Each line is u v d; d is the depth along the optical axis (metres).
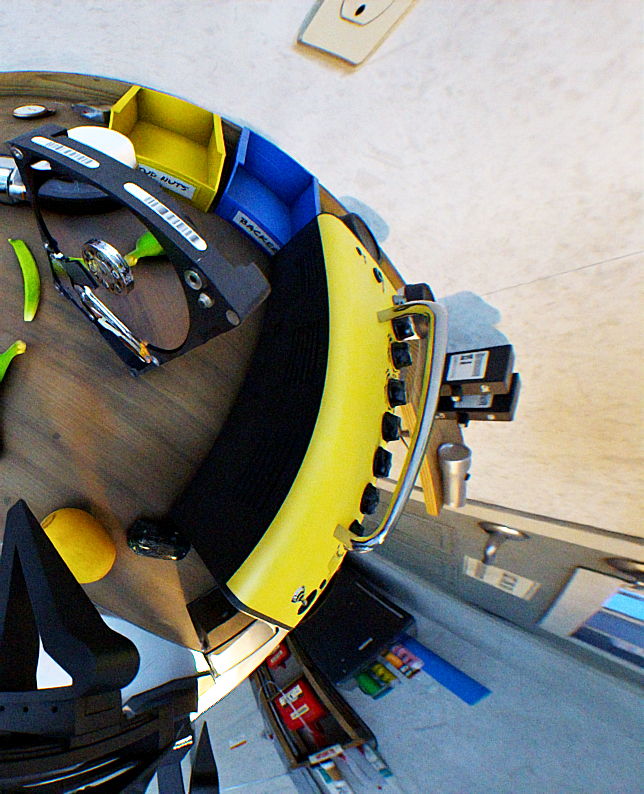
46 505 0.214
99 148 0.076
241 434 0.123
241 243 0.130
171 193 0.143
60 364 0.200
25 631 0.075
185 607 0.179
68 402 0.201
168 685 0.223
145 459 0.186
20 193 0.162
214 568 0.089
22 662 0.068
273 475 0.079
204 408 0.168
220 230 0.136
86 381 0.195
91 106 0.114
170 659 0.233
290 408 0.079
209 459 0.150
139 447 0.187
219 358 0.159
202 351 0.164
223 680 0.187
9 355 0.196
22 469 0.218
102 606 0.207
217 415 0.164
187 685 0.210
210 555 0.098
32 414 0.211
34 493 0.216
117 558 0.199
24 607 0.080
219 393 0.162
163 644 0.237
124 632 0.254
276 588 0.053
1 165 0.145
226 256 0.140
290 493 0.062
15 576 0.085
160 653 0.238
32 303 0.192
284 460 0.074
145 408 0.183
